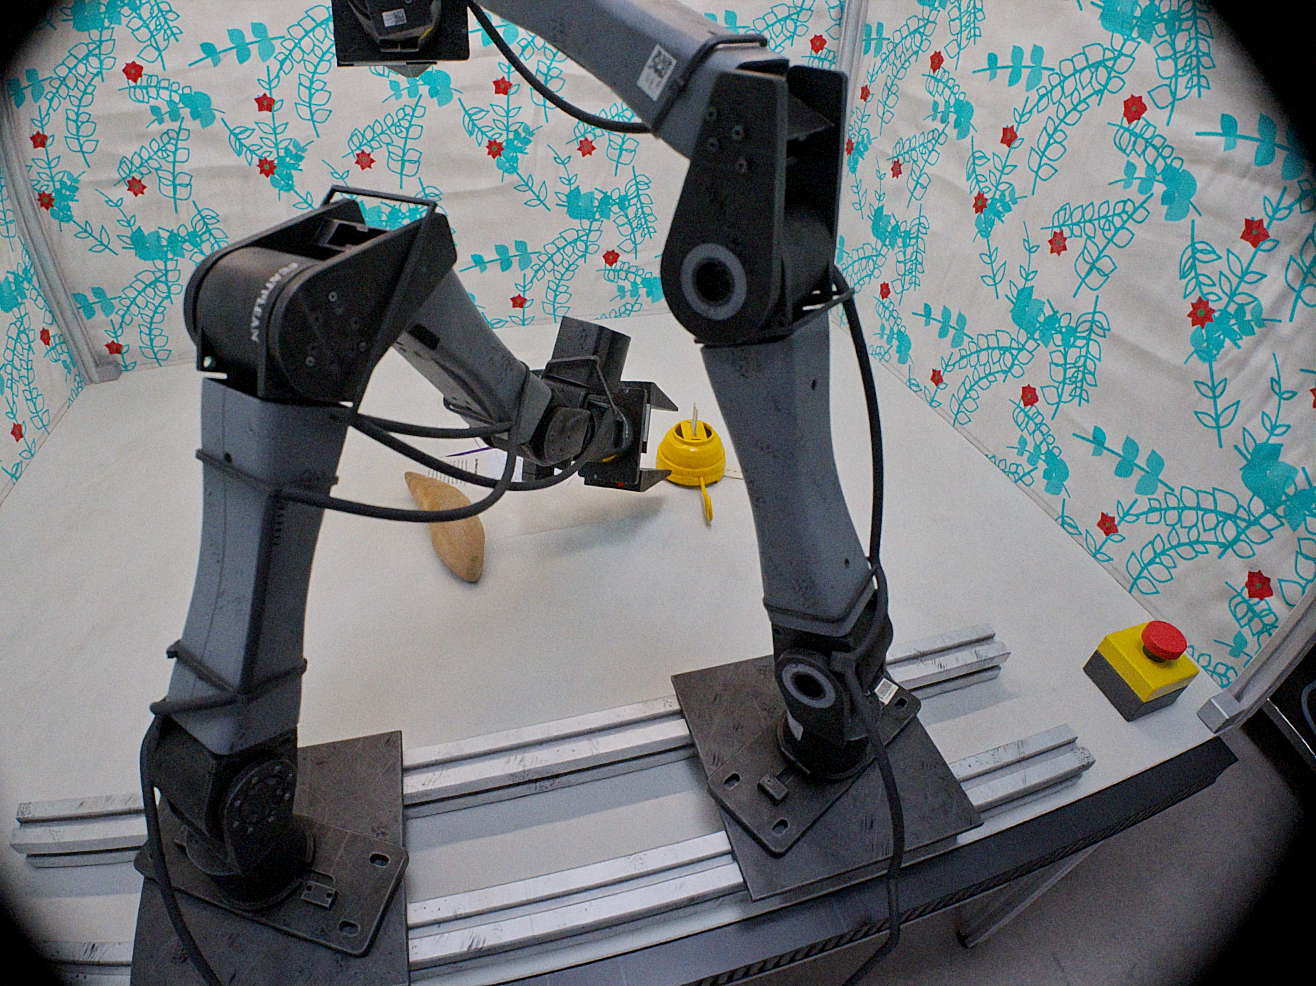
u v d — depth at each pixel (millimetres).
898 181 1005
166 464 860
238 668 324
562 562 733
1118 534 715
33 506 783
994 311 858
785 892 428
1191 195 564
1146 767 537
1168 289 610
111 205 908
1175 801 551
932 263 963
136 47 793
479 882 467
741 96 263
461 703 589
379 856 432
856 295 1173
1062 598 701
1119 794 521
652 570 726
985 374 894
